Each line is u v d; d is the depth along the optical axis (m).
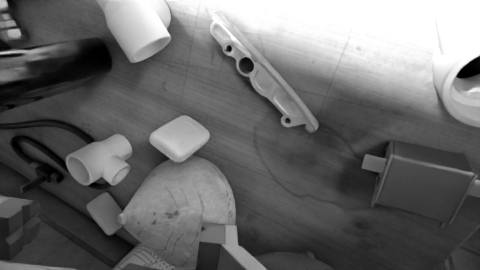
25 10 0.354
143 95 0.325
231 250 0.101
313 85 0.234
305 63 0.230
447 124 0.203
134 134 0.361
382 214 0.255
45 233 0.486
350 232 0.278
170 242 0.262
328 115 0.239
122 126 0.365
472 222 0.224
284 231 0.316
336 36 0.211
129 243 0.500
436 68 0.158
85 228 0.508
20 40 0.385
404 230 0.252
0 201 0.110
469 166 0.191
